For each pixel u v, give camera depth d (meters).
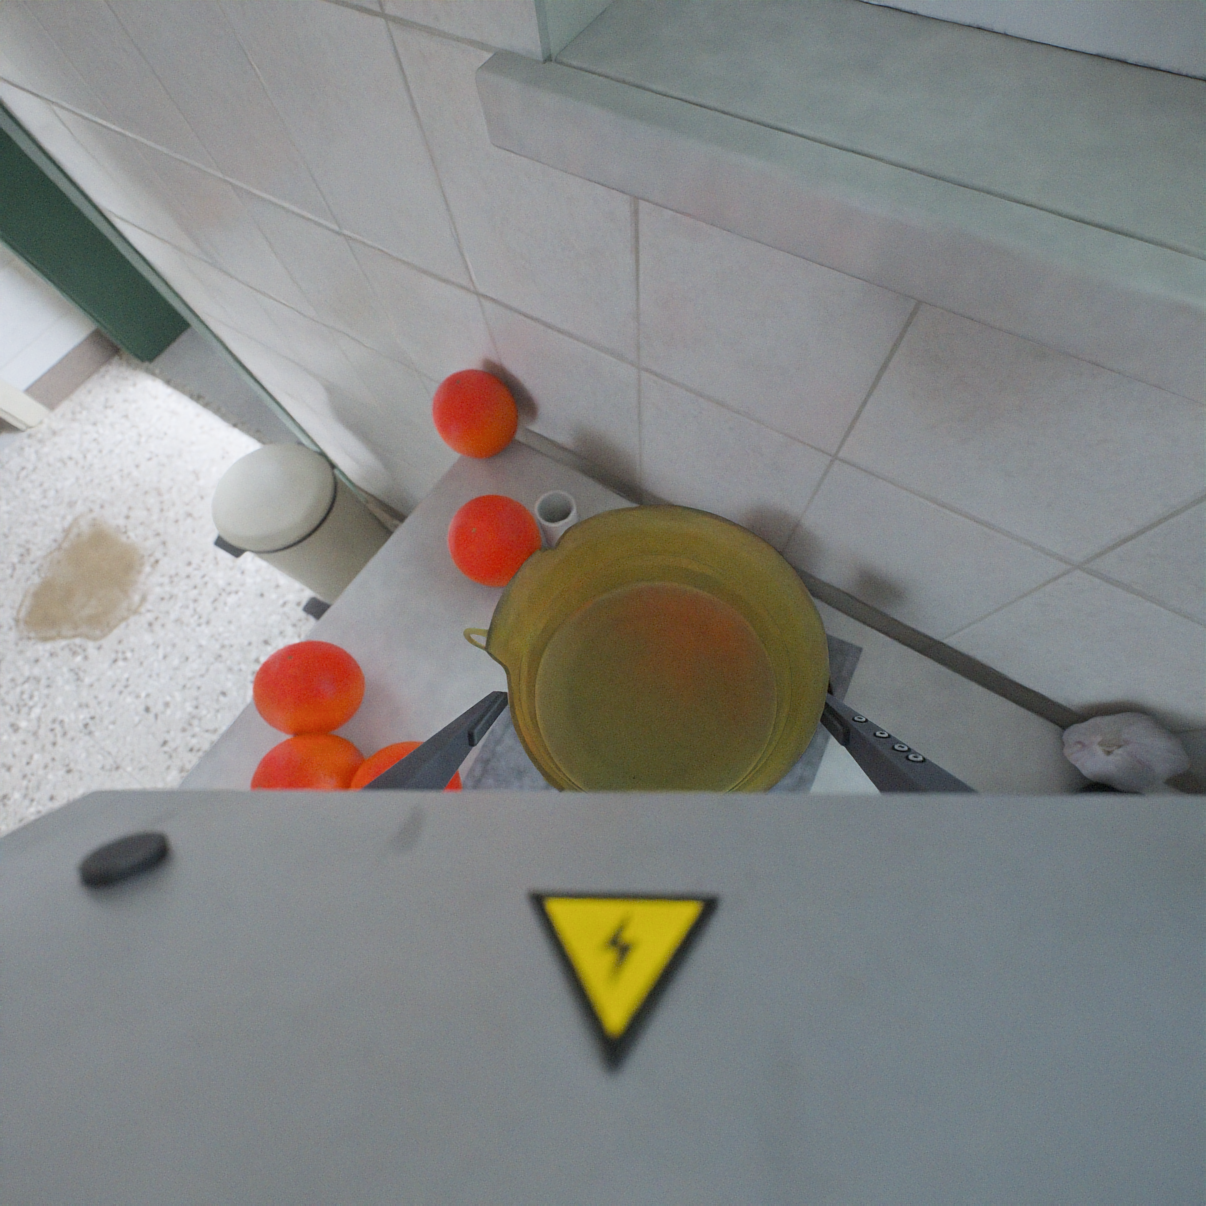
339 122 0.335
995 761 0.397
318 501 0.999
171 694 1.297
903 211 0.191
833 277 0.240
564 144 0.242
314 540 1.026
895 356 0.255
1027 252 0.180
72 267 1.411
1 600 1.425
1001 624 0.373
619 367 0.377
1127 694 0.359
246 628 1.338
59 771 1.256
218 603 1.368
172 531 1.452
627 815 0.051
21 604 1.415
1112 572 0.286
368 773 0.360
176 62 0.376
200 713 1.274
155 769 1.239
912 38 0.220
